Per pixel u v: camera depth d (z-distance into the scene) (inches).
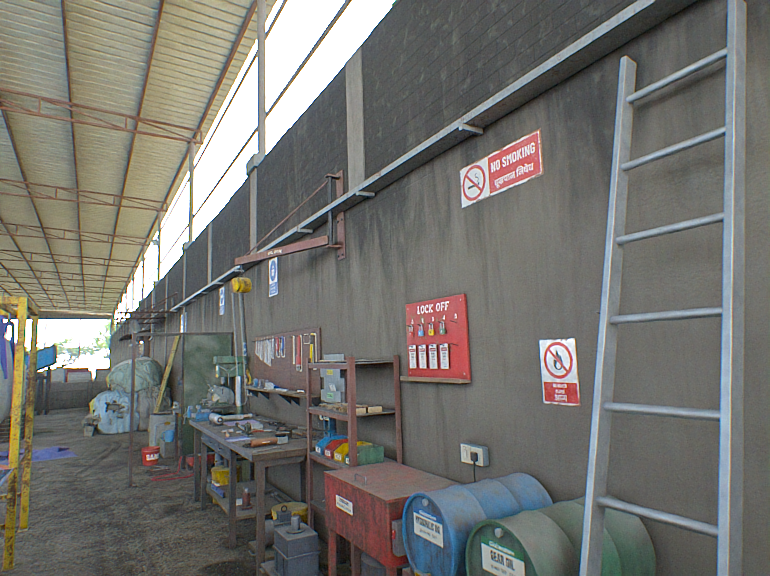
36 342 202.58
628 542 69.10
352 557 119.93
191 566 153.20
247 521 193.51
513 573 64.16
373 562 102.80
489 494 83.08
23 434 437.55
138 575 148.07
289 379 202.52
